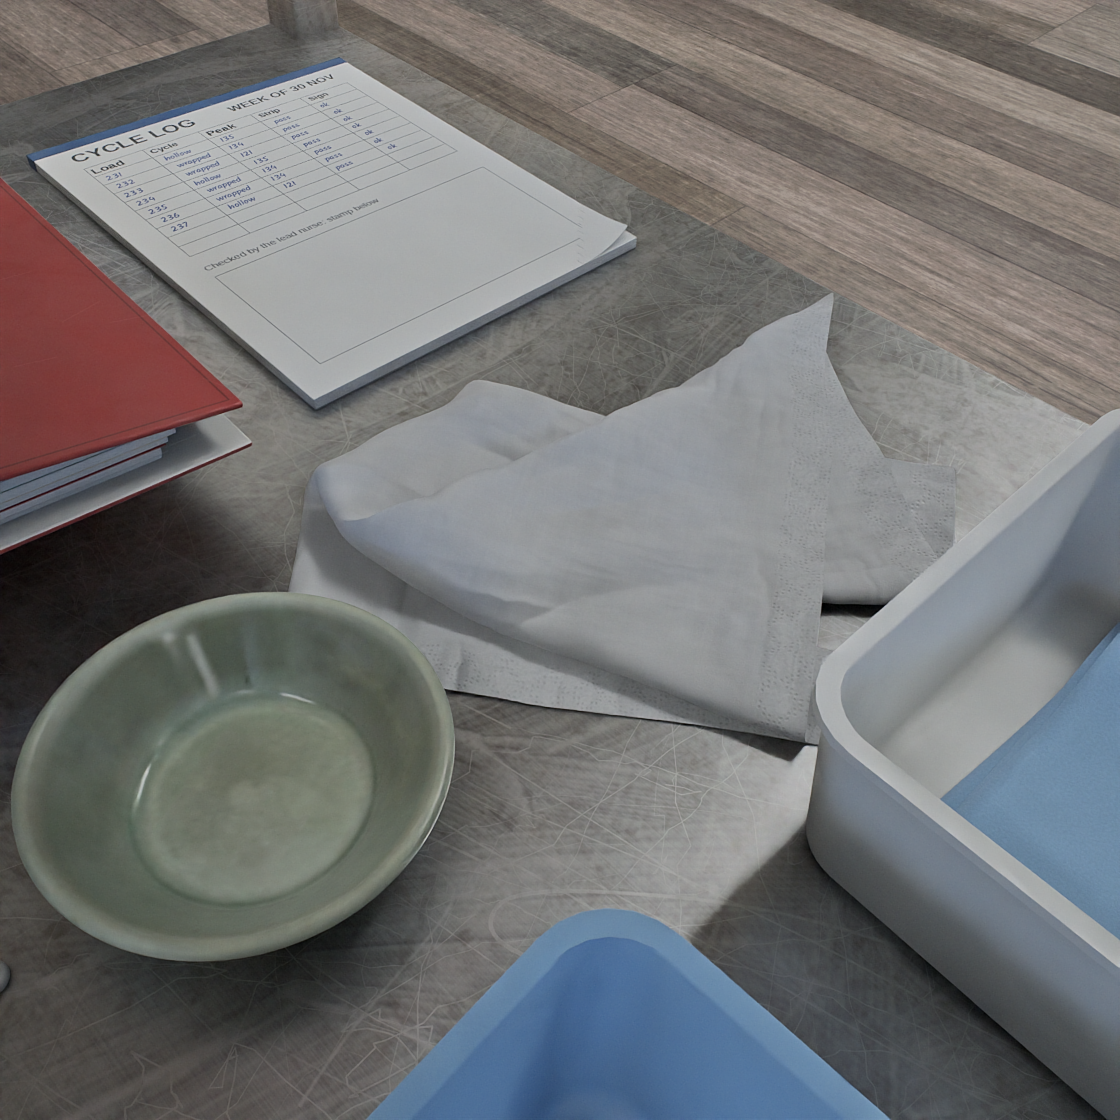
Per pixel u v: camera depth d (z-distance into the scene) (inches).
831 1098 9.11
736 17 51.56
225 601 14.51
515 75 46.44
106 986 12.68
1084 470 15.08
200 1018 12.48
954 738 15.36
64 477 15.30
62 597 16.45
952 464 19.47
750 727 15.44
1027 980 11.61
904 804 11.12
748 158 42.64
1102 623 16.93
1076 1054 11.74
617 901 13.65
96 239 22.84
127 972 12.79
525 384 20.40
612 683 15.83
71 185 23.67
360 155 25.22
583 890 13.72
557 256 22.84
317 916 11.68
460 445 18.00
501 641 16.19
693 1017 9.97
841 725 11.60
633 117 44.45
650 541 17.29
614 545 16.96
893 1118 12.15
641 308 22.21
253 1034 12.39
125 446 15.71
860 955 13.35
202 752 14.25
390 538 16.00
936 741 15.31
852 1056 12.56
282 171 24.55
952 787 14.82
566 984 10.22
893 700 14.21
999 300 36.88
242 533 17.51
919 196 41.27
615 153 42.40
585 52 48.27
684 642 15.76
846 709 12.86
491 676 15.78
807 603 16.53
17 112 26.18
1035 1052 12.40
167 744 14.25
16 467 14.31
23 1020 12.40
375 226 23.25
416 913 13.42
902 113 45.77
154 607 16.41
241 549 17.28
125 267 22.23
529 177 24.95
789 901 13.77
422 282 21.97
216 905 12.80
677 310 22.23
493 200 24.21
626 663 15.54
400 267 22.28
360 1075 12.16
